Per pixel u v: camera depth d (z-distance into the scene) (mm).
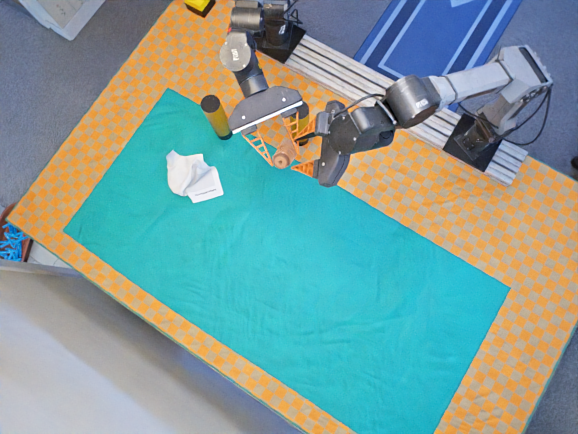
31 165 2143
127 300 1085
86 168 1171
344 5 2237
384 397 998
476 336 1015
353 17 2218
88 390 1005
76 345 1194
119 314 1709
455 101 603
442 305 1036
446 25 2170
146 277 1094
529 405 976
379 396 999
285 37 1155
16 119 2206
